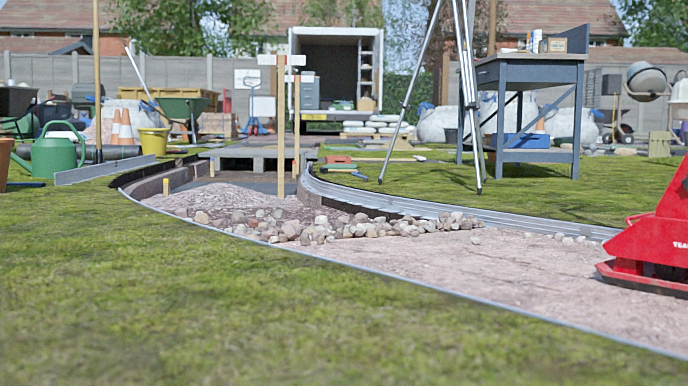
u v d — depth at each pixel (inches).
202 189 174.05
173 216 104.71
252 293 58.66
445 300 58.71
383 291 58.31
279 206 168.94
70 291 59.49
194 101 344.32
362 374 40.91
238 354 44.20
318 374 41.06
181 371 41.52
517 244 98.94
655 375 41.99
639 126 650.02
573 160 178.17
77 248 78.26
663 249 70.79
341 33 573.53
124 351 44.70
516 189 150.88
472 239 98.67
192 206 161.90
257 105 614.00
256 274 66.27
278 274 64.80
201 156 285.82
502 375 41.63
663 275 72.66
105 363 42.67
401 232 106.23
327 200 157.16
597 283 75.67
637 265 74.52
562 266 84.24
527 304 66.93
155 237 86.13
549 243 100.14
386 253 90.96
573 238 103.74
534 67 175.73
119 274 66.18
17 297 56.24
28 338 46.41
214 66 637.15
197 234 88.83
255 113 614.64
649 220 71.67
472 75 144.22
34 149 161.47
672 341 55.96
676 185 70.16
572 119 437.32
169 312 53.94
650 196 142.36
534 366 43.23
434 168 211.63
